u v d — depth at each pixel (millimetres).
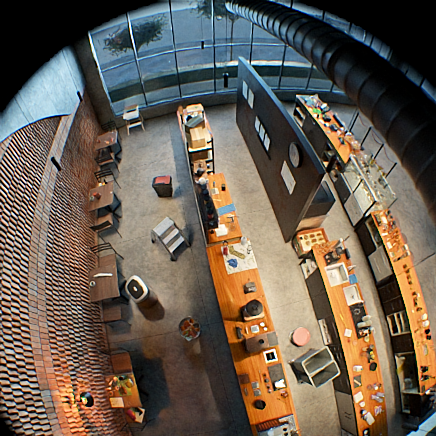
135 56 4271
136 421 3617
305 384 4298
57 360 2602
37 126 2591
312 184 3334
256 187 5665
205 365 4426
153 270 5001
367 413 3199
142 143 6182
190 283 4926
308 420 4042
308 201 3712
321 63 932
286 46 4790
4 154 1826
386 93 653
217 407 4160
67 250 3714
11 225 2110
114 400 3476
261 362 3614
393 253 4197
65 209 3733
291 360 4459
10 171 2017
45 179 3020
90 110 5024
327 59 852
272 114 3859
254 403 3401
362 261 5115
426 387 3298
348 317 3771
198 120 3986
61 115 3403
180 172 5800
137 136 6294
